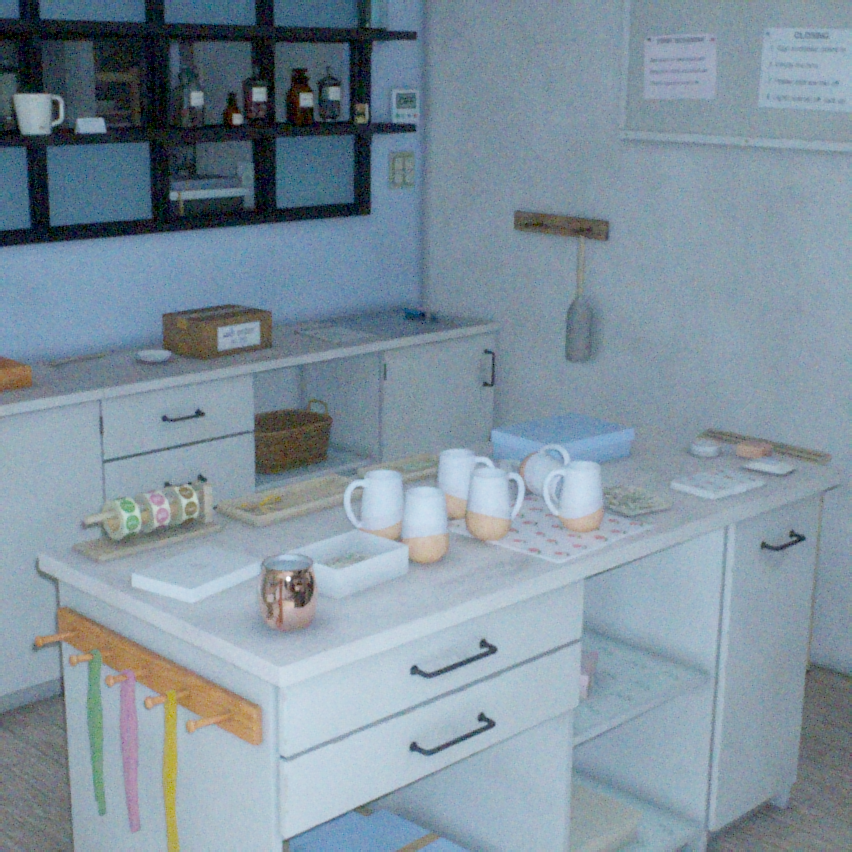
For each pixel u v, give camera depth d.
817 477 3.062
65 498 3.724
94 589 2.416
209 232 4.374
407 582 2.417
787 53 3.865
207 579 2.354
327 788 2.226
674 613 3.048
